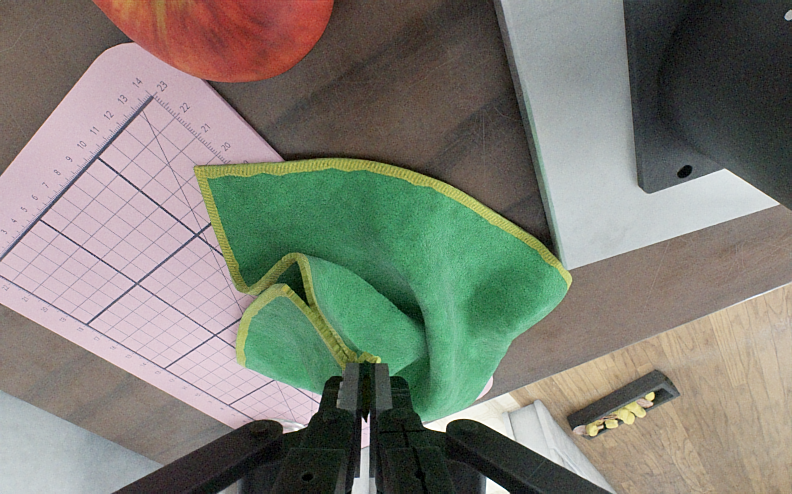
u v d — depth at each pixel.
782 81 0.091
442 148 0.171
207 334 0.233
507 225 0.191
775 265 0.212
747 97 0.099
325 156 0.173
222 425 0.295
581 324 0.236
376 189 0.173
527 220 0.193
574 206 0.169
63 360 0.250
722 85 0.107
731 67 0.104
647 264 0.210
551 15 0.127
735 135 0.106
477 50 0.149
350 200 0.177
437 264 0.187
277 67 0.109
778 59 0.092
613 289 0.220
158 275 0.206
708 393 1.646
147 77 0.150
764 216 0.194
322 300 0.178
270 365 0.239
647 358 1.508
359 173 0.172
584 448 1.894
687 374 1.569
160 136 0.163
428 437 0.112
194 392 0.265
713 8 0.113
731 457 1.962
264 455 0.098
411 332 0.206
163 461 0.325
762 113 0.096
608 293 0.222
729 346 1.474
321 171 0.172
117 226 0.188
